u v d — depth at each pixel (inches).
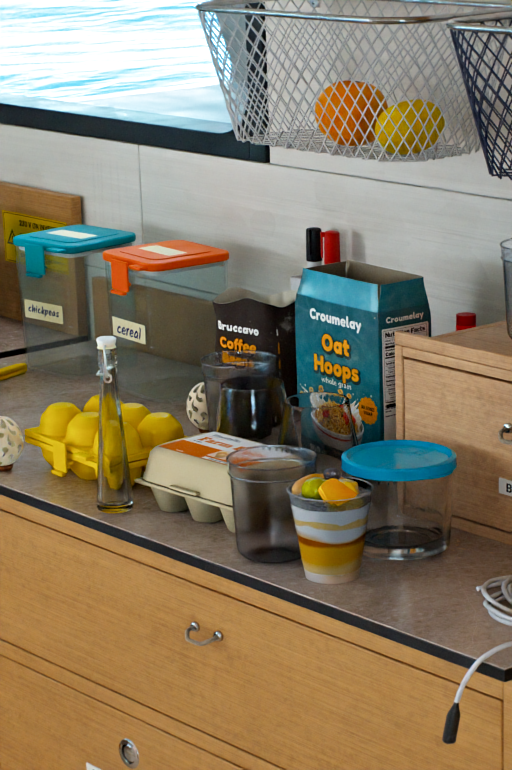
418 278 90.45
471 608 76.47
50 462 94.03
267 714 82.26
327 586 79.07
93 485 91.87
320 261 101.75
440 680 74.38
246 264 107.42
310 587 79.02
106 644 89.70
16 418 102.51
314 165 102.13
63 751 93.94
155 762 88.69
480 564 80.88
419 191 97.14
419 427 85.36
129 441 90.18
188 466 85.92
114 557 87.97
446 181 95.73
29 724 95.65
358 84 92.91
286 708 81.29
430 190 96.60
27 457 96.19
